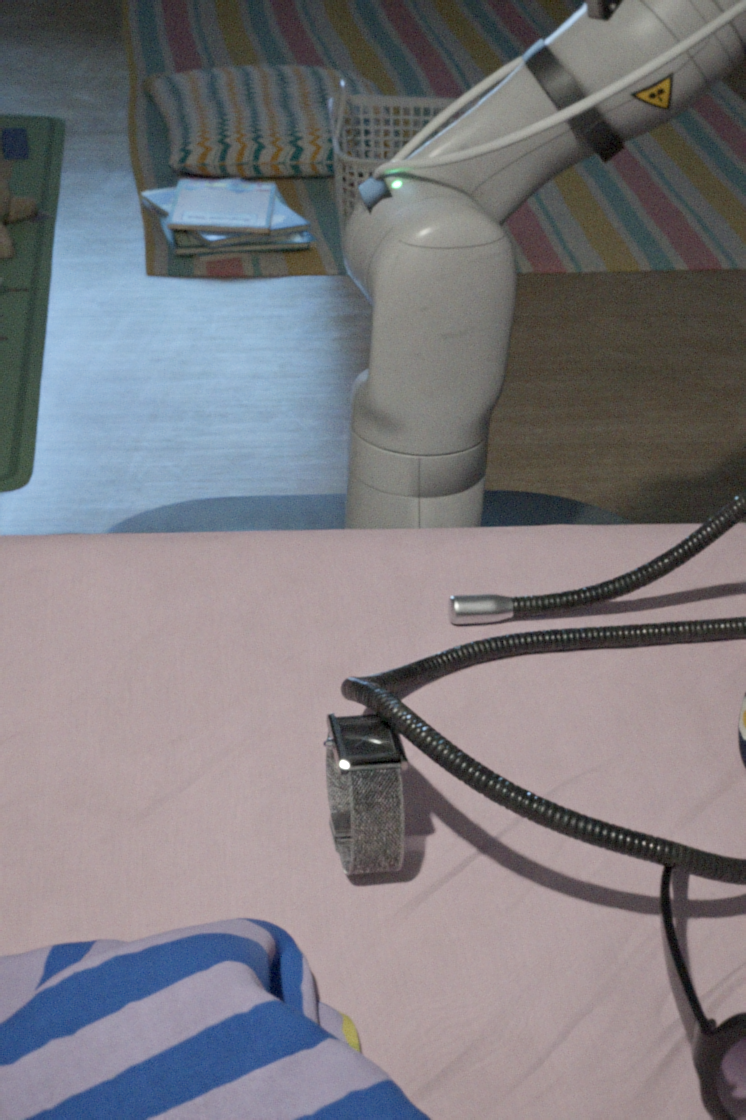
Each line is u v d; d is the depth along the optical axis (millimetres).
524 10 3992
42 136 3119
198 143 2922
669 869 664
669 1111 609
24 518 2025
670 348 2503
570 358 2459
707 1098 590
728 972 668
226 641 833
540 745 780
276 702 796
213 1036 584
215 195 2791
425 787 750
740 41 1102
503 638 831
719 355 2491
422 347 1125
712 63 1103
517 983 657
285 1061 579
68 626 838
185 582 875
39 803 729
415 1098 608
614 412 2324
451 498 1188
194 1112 575
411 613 864
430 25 3849
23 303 2516
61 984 600
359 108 3039
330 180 2999
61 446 2174
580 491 2141
